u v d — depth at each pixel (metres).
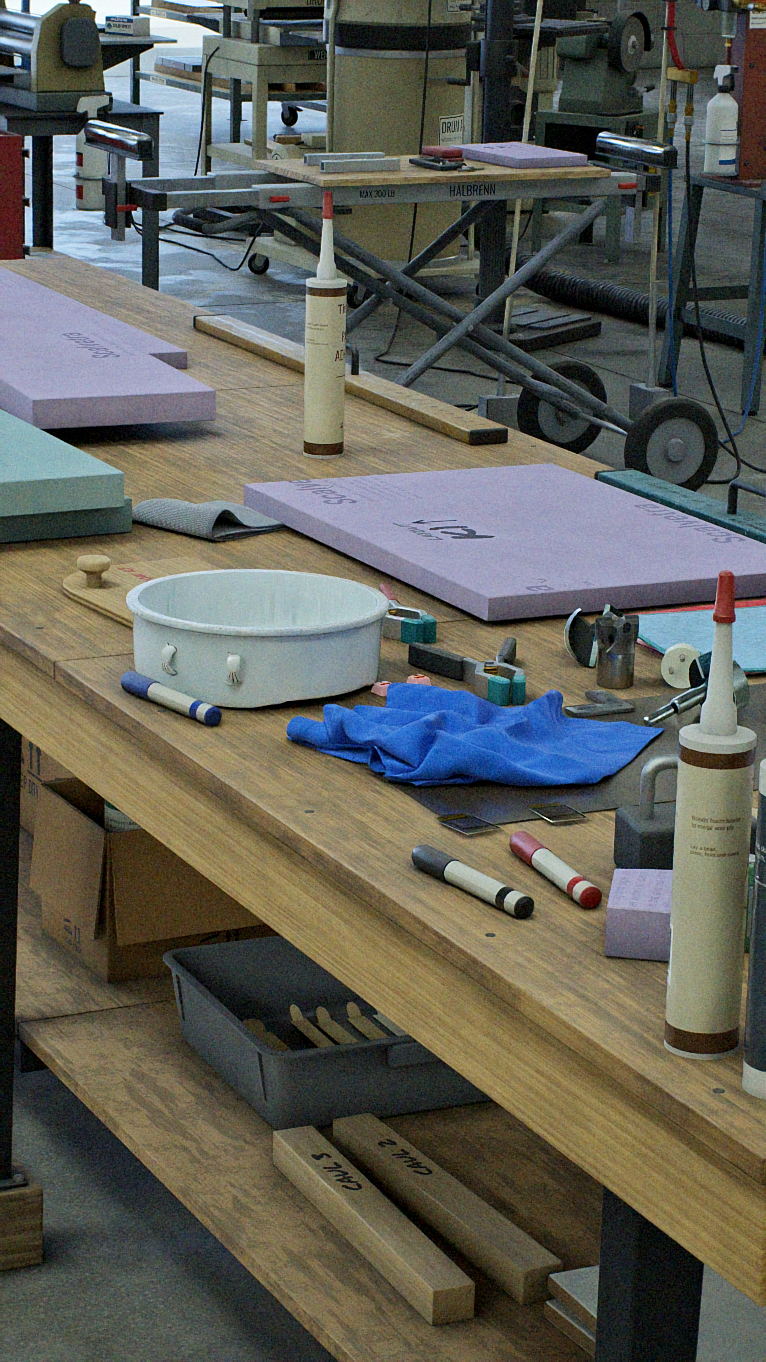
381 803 2.615
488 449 4.010
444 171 7.637
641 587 3.236
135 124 8.826
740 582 3.290
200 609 3.050
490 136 9.913
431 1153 3.443
